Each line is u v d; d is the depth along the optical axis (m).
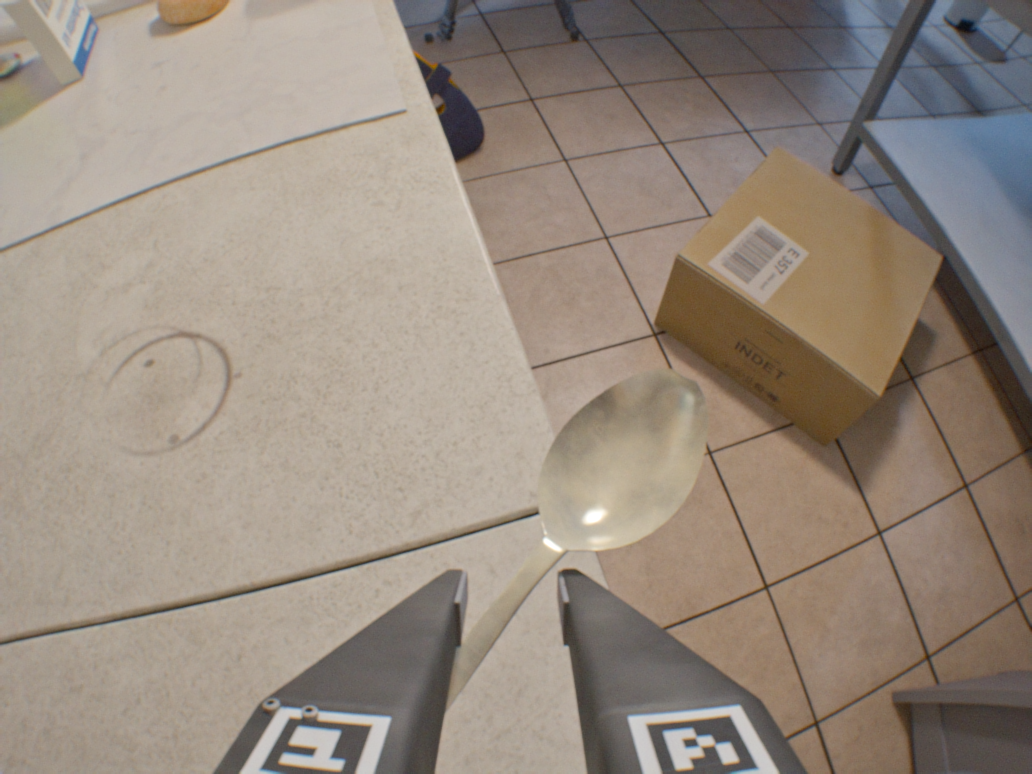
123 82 0.463
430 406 0.310
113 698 0.239
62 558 0.270
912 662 1.036
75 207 0.386
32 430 0.305
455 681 0.134
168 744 0.231
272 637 0.257
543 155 1.670
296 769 0.064
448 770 0.232
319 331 0.332
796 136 1.738
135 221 0.378
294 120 0.414
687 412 0.164
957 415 1.292
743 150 1.694
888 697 1.008
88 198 0.390
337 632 0.259
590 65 1.885
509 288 1.457
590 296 1.445
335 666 0.093
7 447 0.299
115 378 0.320
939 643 1.048
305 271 0.351
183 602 0.264
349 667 0.093
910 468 1.234
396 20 0.483
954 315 1.429
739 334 1.211
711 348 1.313
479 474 0.294
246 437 0.303
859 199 1.264
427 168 0.389
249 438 0.303
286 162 0.397
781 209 1.239
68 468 0.294
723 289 1.151
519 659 0.255
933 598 1.095
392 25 0.479
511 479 0.293
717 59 1.927
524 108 1.772
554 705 0.245
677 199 1.593
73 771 0.221
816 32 2.075
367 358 0.323
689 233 1.537
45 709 0.233
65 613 0.256
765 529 1.185
